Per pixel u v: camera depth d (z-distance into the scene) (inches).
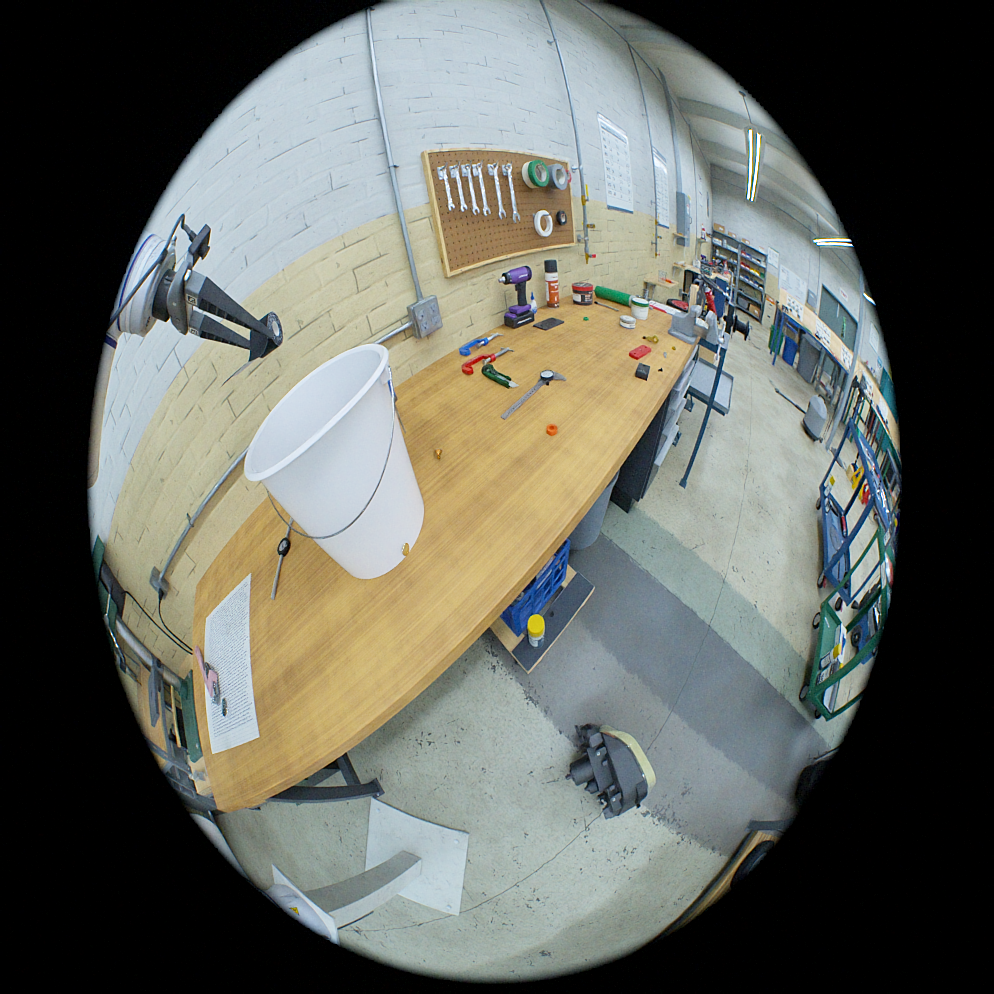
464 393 29.32
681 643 36.98
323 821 21.08
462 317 36.75
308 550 19.27
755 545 41.83
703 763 21.20
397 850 20.15
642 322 37.17
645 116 31.52
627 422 22.14
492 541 17.34
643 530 53.47
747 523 45.93
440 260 30.03
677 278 97.53
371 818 24.07
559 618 41.24
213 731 6.97
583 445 21.25
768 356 98.81
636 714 32.23
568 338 34.80
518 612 35.43
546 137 26.73
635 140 36.47
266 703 10.72
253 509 24.73
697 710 28.19
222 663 11.95
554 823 23.57
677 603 41.83
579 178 35.71
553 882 15.21
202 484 17.46
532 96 19.82
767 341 115.20
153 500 10.21
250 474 8.93
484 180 26.10
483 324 39.86
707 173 90.01
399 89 11.28
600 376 27.42
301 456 9.41
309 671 12.76
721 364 35.80
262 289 16.28
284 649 13.67
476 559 16.72
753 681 25.28
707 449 63.26
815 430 47.91
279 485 9.74
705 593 40.81
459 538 17.89
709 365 62.98
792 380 80.33
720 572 42.05
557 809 25.21
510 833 23.44
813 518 35.88
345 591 16.47
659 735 28.42
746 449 59.62
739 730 21.07
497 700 39.10
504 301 40.39
